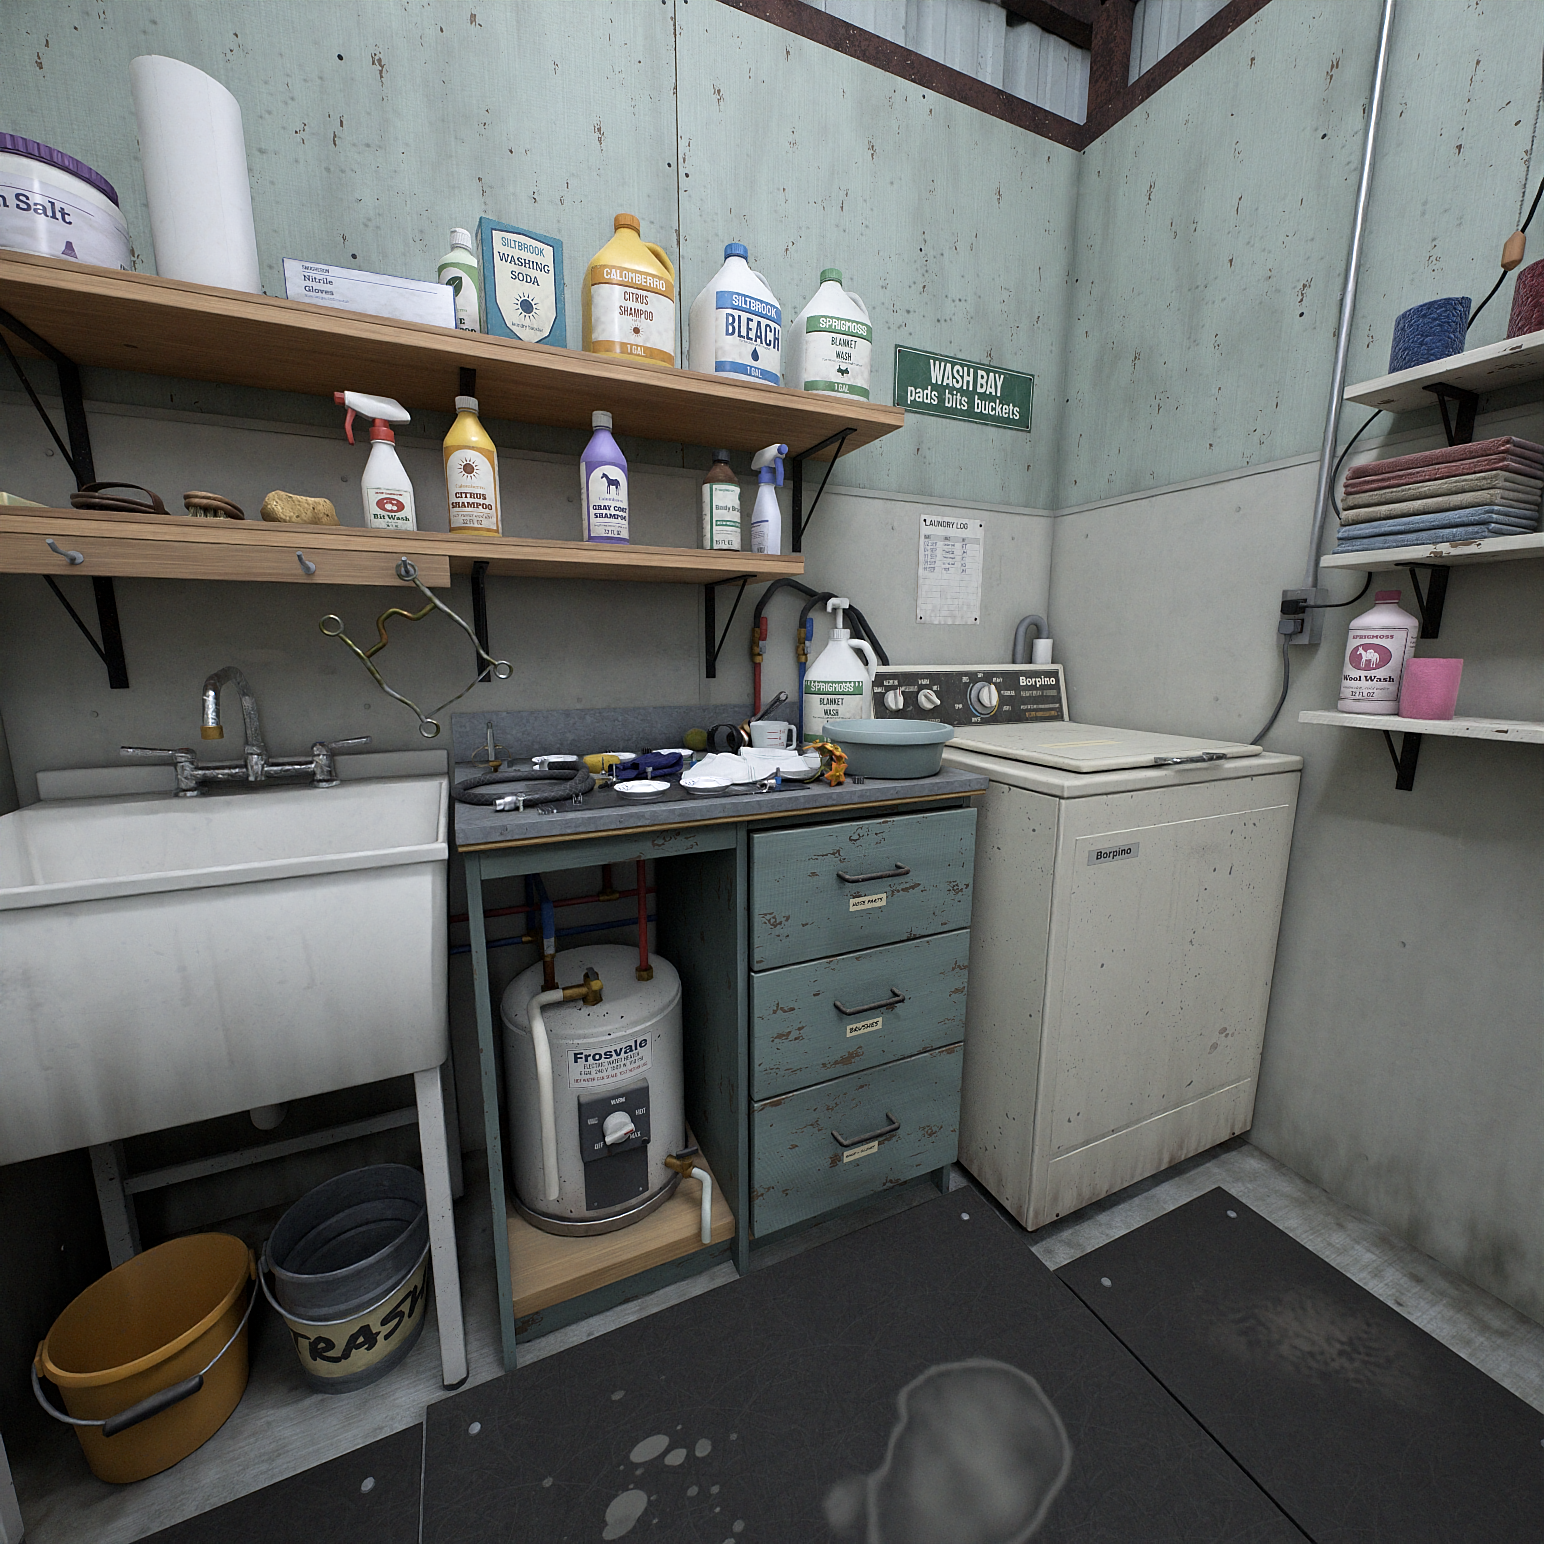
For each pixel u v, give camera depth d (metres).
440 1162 0.989
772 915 1.121
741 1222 1.222
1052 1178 1.283
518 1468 0.944
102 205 0.891
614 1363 1.083
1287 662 1.389
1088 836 1.175
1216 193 1.509
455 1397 1.033
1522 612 1.119
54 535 0.887
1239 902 1.394
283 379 1.143
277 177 1.153
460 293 1.160
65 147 1.046
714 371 1.234
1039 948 1.211
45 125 1.034
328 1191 1.156
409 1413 1.020
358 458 1.257
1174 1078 1.398
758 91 1.452
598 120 1.337
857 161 1.565
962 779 1.233
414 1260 1.081
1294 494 1.407
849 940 1.195
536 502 1.394
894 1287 1.212
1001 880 1.286
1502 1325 1.157
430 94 1.221
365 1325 1.027
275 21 1.122
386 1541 0.867
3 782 1.103
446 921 0.931
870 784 1.186
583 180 1.343
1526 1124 1.157
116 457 1.121
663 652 1.553
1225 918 1.383
